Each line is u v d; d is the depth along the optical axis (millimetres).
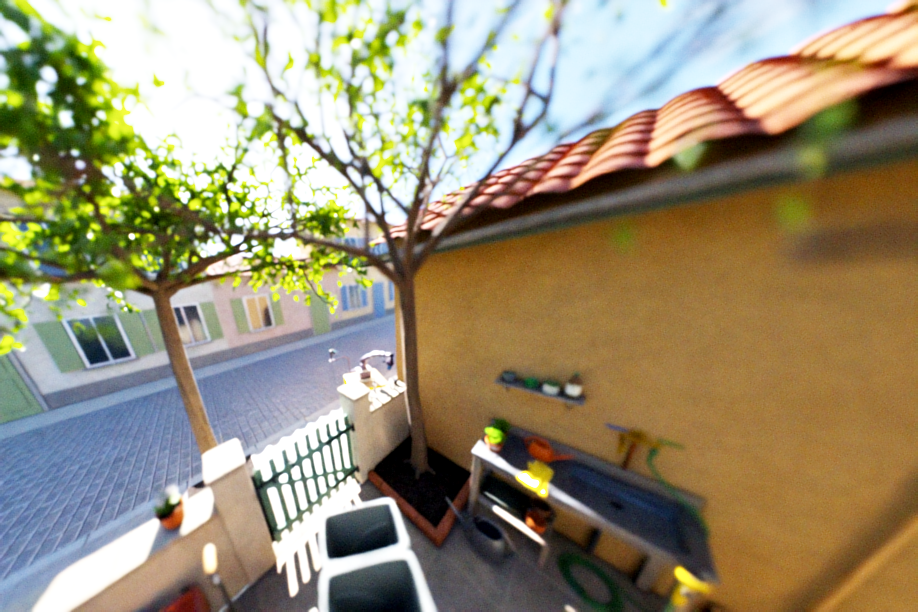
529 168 788
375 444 2409
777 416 919
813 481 896
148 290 1736
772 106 775
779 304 857
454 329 1978
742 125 781
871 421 787
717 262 932
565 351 1407
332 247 956
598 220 988
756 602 1086
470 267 1727
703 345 1011
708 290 965
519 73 867
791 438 908
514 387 1583
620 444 1200
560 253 1304
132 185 607
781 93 833
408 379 1840
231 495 1397
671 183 770
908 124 515
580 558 1564
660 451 1202
